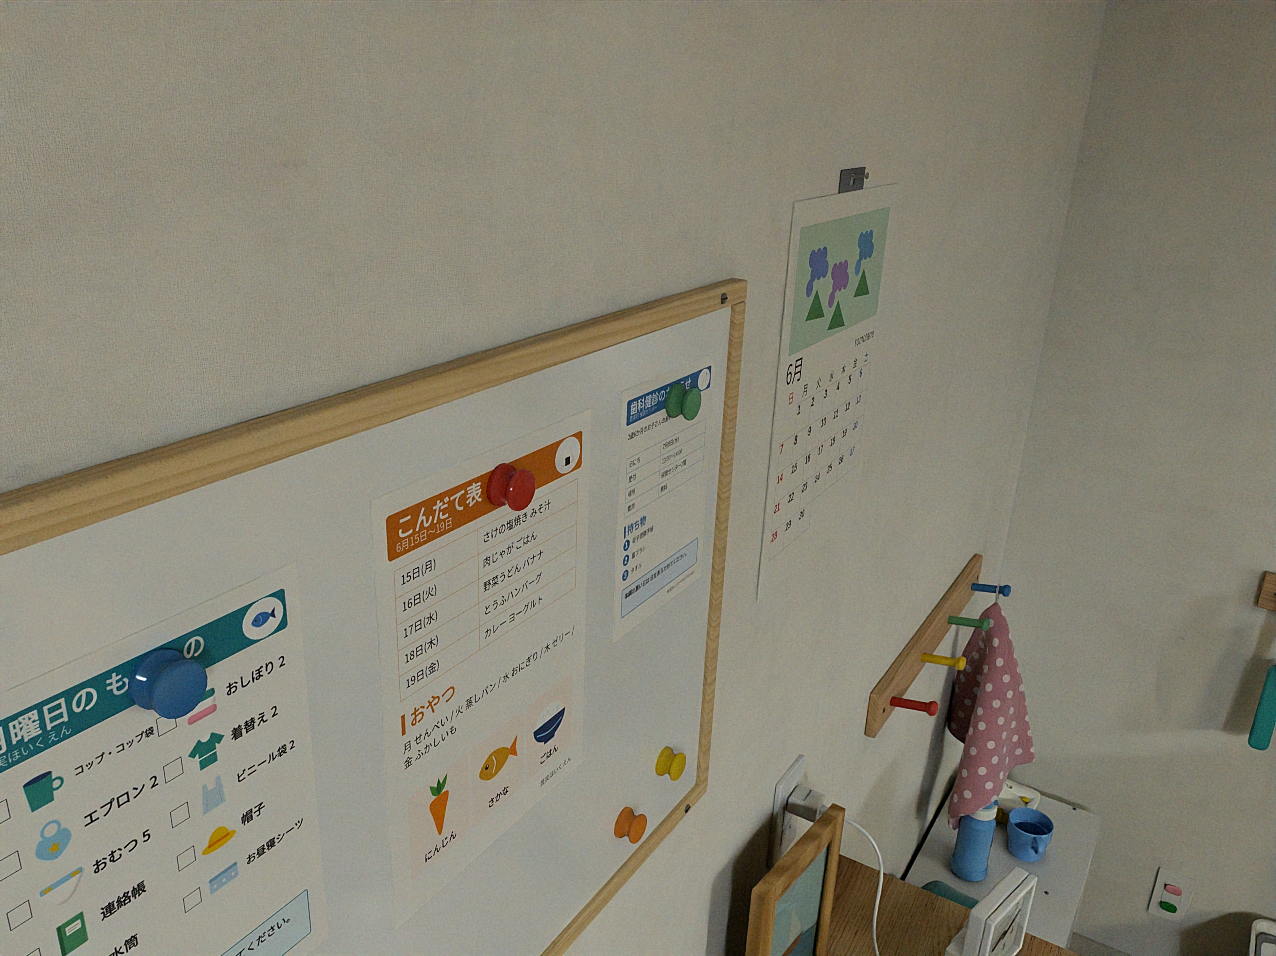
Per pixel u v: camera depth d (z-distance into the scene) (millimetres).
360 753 510
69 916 386
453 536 534
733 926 1129
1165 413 1916
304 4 396
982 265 1432
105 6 332
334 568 466
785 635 1059
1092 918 2291
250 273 403
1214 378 1857
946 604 1681
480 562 560
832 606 1179
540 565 612
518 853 667
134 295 363
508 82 507
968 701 1952
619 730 755
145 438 379
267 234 405
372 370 471
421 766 555
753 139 747
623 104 596
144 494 368
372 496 476
